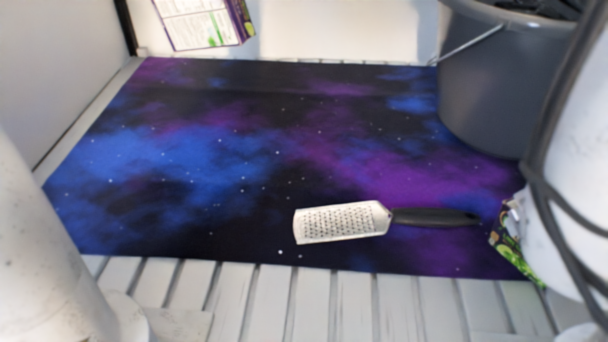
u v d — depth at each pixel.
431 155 0.679
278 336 0.455
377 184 0.628
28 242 0.241
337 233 0.547
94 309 0.315
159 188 0.626
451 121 0.680
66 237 0.280
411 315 0.472
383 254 0.531
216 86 0.848
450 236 0.552
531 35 0.501
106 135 0.729
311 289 0.498
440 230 0.560
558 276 0.217
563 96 0.175
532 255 0.231
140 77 0.882
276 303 0.485
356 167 0.657
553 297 0.487
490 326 0.461
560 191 0.195
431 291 0.495
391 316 0.471
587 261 0.197
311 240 0.541
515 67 0.538
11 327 0.261
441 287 0.499
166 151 0.694
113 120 0.763
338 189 0.617
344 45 0.920
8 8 0.604
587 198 0.181
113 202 0.606
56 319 0.280
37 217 0.248
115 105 0.801
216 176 0.644
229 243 0.547
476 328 0.460
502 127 0.611
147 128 0.742
